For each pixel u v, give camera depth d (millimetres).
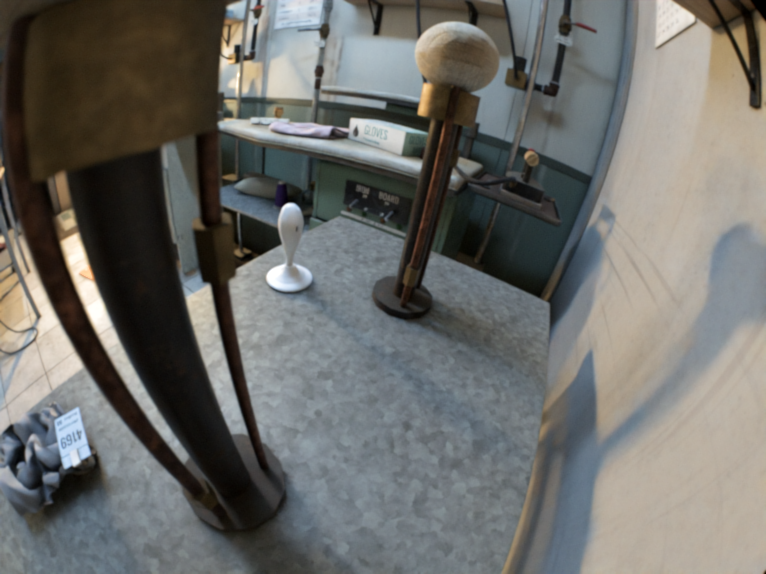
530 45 706
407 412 299
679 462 133
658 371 234
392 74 1026
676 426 162
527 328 436
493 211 1023
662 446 170
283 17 1066
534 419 301
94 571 103
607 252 542
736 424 79
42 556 80
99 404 232
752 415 63
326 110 1252
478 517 210
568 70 683
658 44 251
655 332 269
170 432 235
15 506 84
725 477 66
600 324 468
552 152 873
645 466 181
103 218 60
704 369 150
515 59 643
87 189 54
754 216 92
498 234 1139
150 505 175
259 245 1943
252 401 283
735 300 122
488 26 741
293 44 1137
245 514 185
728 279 137
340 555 179
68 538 113
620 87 569
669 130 283
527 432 286
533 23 649
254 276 449
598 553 163
